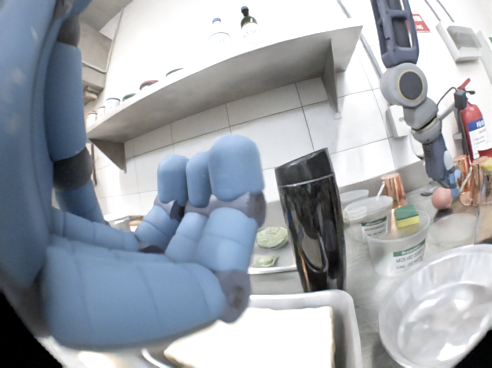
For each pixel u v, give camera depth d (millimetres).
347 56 542
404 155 564
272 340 108
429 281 114
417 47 187
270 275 307
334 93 589
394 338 68
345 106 643
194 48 845
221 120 755
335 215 203
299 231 207
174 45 888
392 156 579
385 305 107
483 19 392
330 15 696
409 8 171
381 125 601
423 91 198
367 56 638
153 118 703
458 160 299
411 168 532
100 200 924
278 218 632
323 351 78
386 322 85
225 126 747
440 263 117
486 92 436
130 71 966
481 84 451
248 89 670
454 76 518
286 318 138
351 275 232
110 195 895
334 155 634
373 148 600
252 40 524
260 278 302
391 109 556
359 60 646
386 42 220
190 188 53
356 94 637
